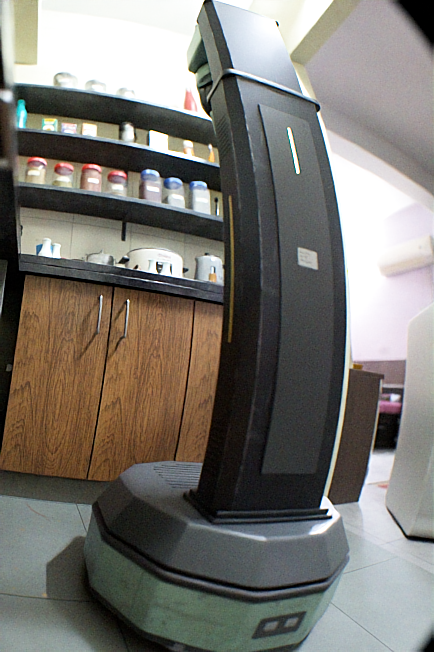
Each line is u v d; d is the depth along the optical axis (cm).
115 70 170.6
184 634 38.2
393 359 255.9
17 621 51.2
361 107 152.5
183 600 39.9
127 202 143.7
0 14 22.2
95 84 151.5
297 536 37.2
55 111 166.5
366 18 80.7
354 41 103.1
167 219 151.3
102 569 54.8
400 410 214.7
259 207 47.3
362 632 30.3
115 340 113.6
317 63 139.8
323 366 44.0
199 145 164.6
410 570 41.5
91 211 160.3
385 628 27.8
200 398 110.3
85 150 155.3
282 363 45.3
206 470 52.7
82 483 114.0
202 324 111.7
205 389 110.3
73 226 166.7
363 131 168.9
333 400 43.5
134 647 43.6
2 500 110.7
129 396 112.2
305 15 82.0
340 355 43.8
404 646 20.5
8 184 56.3
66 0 164.9
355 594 42.7
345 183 253.8
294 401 44.5
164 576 42.5
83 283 115.3
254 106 48.1
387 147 166.0
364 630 30.5
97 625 50.5
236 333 50.3
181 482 66.4
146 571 46.0
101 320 114.3
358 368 112.4
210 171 145.9
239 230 50.5
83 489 113.9
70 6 169.7
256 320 47.0
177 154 141.7
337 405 43.3
